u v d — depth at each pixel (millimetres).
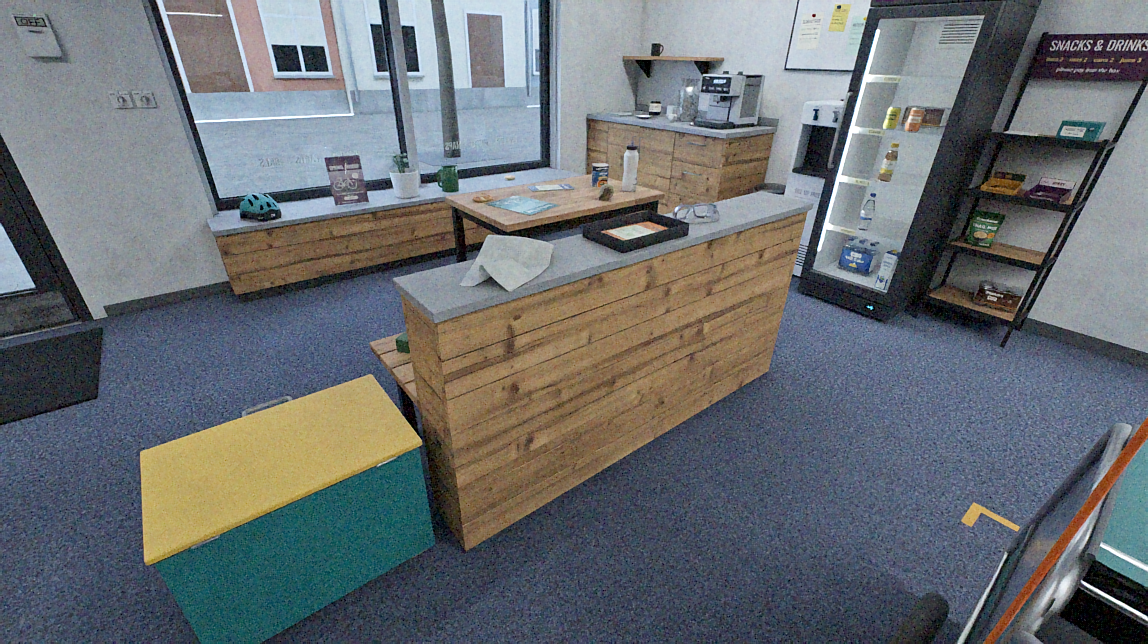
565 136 4283
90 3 2328
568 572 1464
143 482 1170
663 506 1687
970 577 1473
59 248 2582
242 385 2256
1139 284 2454
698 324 1845
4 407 2080
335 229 3125
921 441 2000
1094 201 2494
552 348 1401
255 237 2868
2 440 1914
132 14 2425
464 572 1458
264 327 2734
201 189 2856
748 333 2130
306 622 1322
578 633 1309
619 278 1466
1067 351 2655
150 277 2865
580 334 1453
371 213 3226
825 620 1351
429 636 1296
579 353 1483
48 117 2383
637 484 1772
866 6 3001
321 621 1325
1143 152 2324
